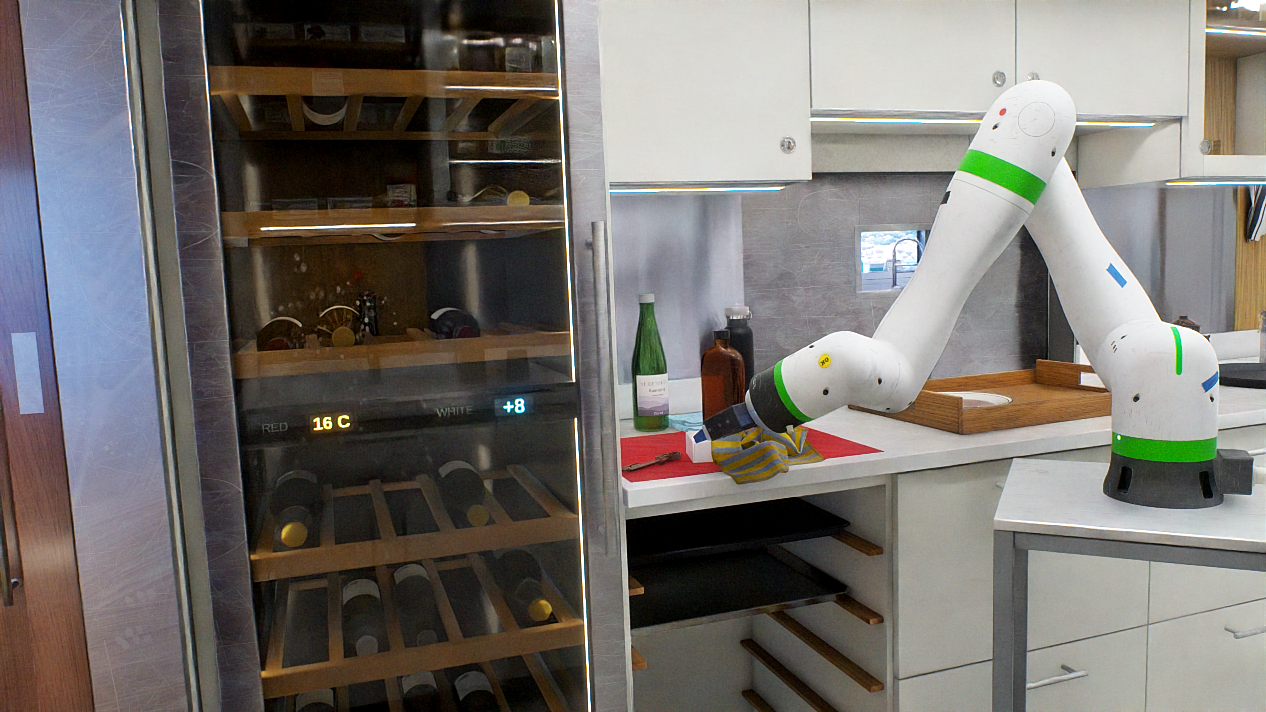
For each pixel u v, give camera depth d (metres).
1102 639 1.790
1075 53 1.974
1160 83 2.059
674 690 2.154
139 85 1.179
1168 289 2.547
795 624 1.956
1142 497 1.281
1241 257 2.625
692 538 1.728
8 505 1.287
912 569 1.628
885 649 1.656
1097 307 1.442
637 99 1.667
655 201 2.037
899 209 2.374
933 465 1.598
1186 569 1.848
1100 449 1.744
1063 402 1.806
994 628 1.269
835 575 1.807
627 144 1.668
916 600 1.637
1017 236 2.503
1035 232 1.487
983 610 1.688
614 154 1.662
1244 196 2.608
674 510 1.491
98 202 1.082
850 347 1.280
